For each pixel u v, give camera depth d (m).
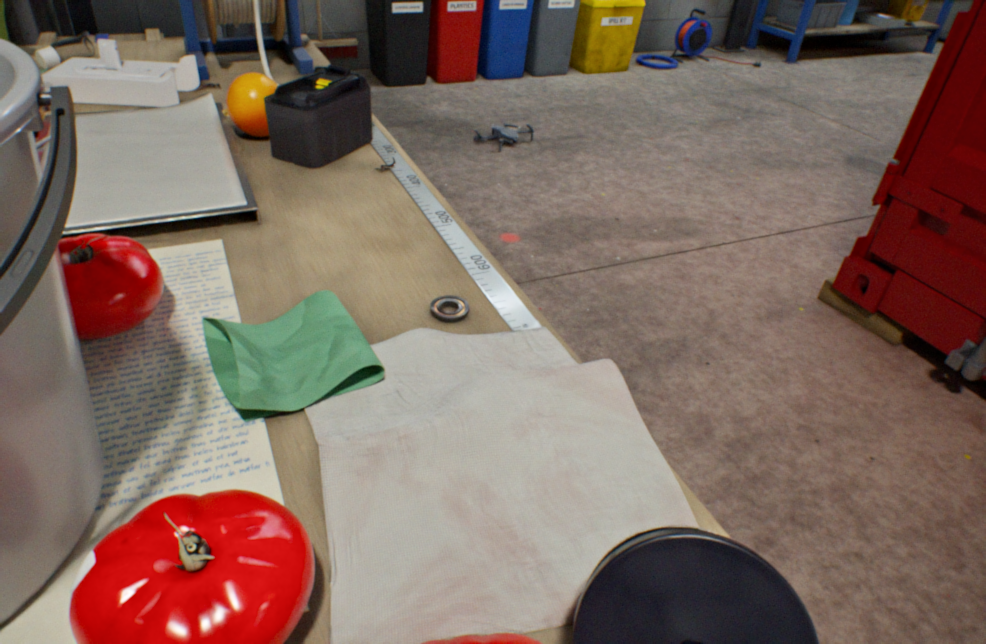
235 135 0.888
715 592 0.287
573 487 0.429
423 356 0.527
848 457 1.709
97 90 0.944
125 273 0.495
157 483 0.415
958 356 1.825
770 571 0.283
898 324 2.084
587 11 4.259
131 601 0.286
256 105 0.834
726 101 4.139
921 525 1.545
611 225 2.690
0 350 0.280
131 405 0.469
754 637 0.282
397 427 0.427
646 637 0.290
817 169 3.303
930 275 1.937
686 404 1.840
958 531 1.537
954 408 1.888
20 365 0.294
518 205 2.792
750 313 2.225
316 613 0.353
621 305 2.222
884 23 5.173
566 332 2.082
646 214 2.789
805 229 2.757
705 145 3.491
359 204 0.744
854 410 1.858
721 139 3.578
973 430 1.818
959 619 1.356
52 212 0.265
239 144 0.864
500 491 0.419
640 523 0.410
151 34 1.990
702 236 2.656
